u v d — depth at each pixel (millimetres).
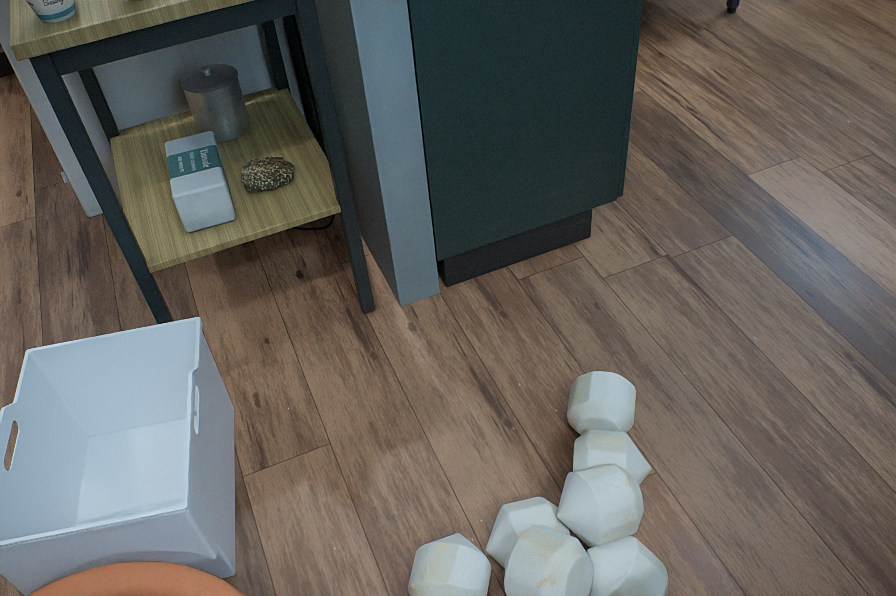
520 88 1540
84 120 1840
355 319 1790
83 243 2062
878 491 1388
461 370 1661
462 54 1438
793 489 1405
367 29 1332
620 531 1236
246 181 1620
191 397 1274
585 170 1758
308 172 1664
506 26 1436
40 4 1134
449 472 1487
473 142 1581
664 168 2102
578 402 1451
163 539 1182
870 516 1356
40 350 1418
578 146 1702
